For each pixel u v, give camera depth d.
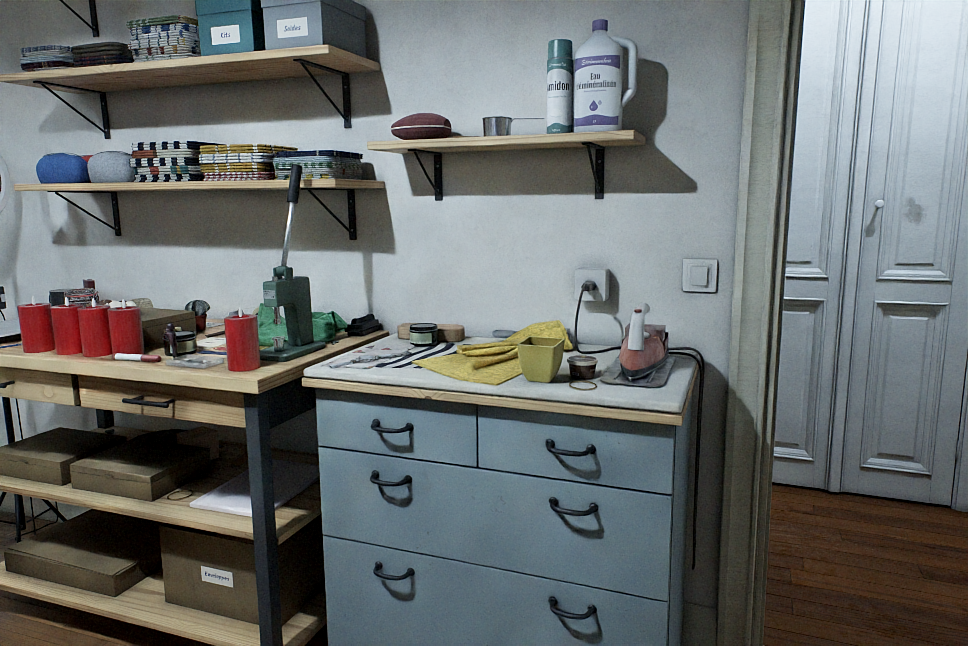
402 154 2.029
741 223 1.708
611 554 1.475
